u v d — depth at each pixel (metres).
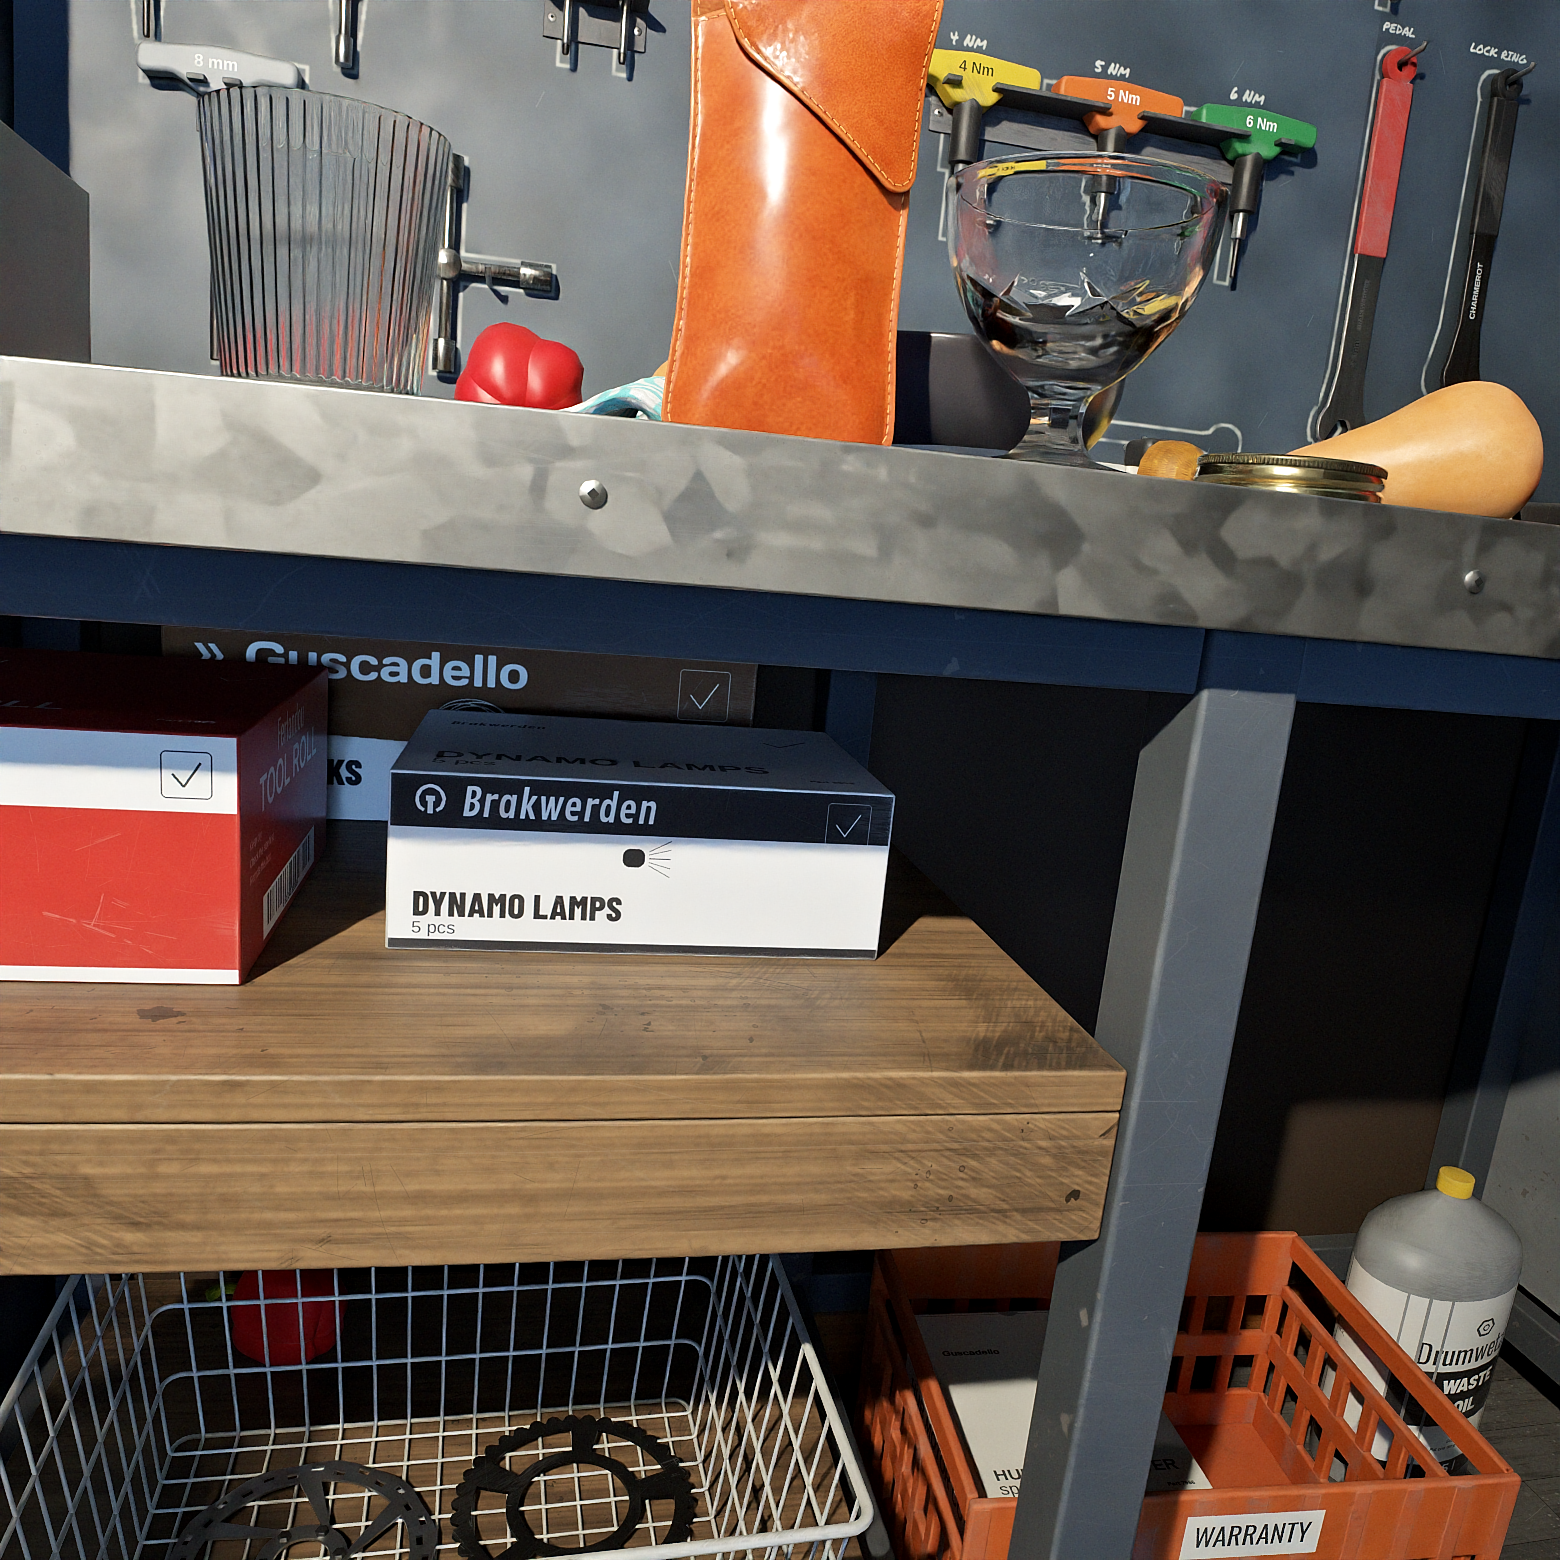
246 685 0.540
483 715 0.631
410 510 0.330
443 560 0.334
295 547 0.326
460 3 0.816
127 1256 0.395
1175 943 0.443
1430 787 1.143
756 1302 0.996
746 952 0.538
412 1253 0.415
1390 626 0.399
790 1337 0.956
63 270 0.414
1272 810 0.438
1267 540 0.383
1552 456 1.066
